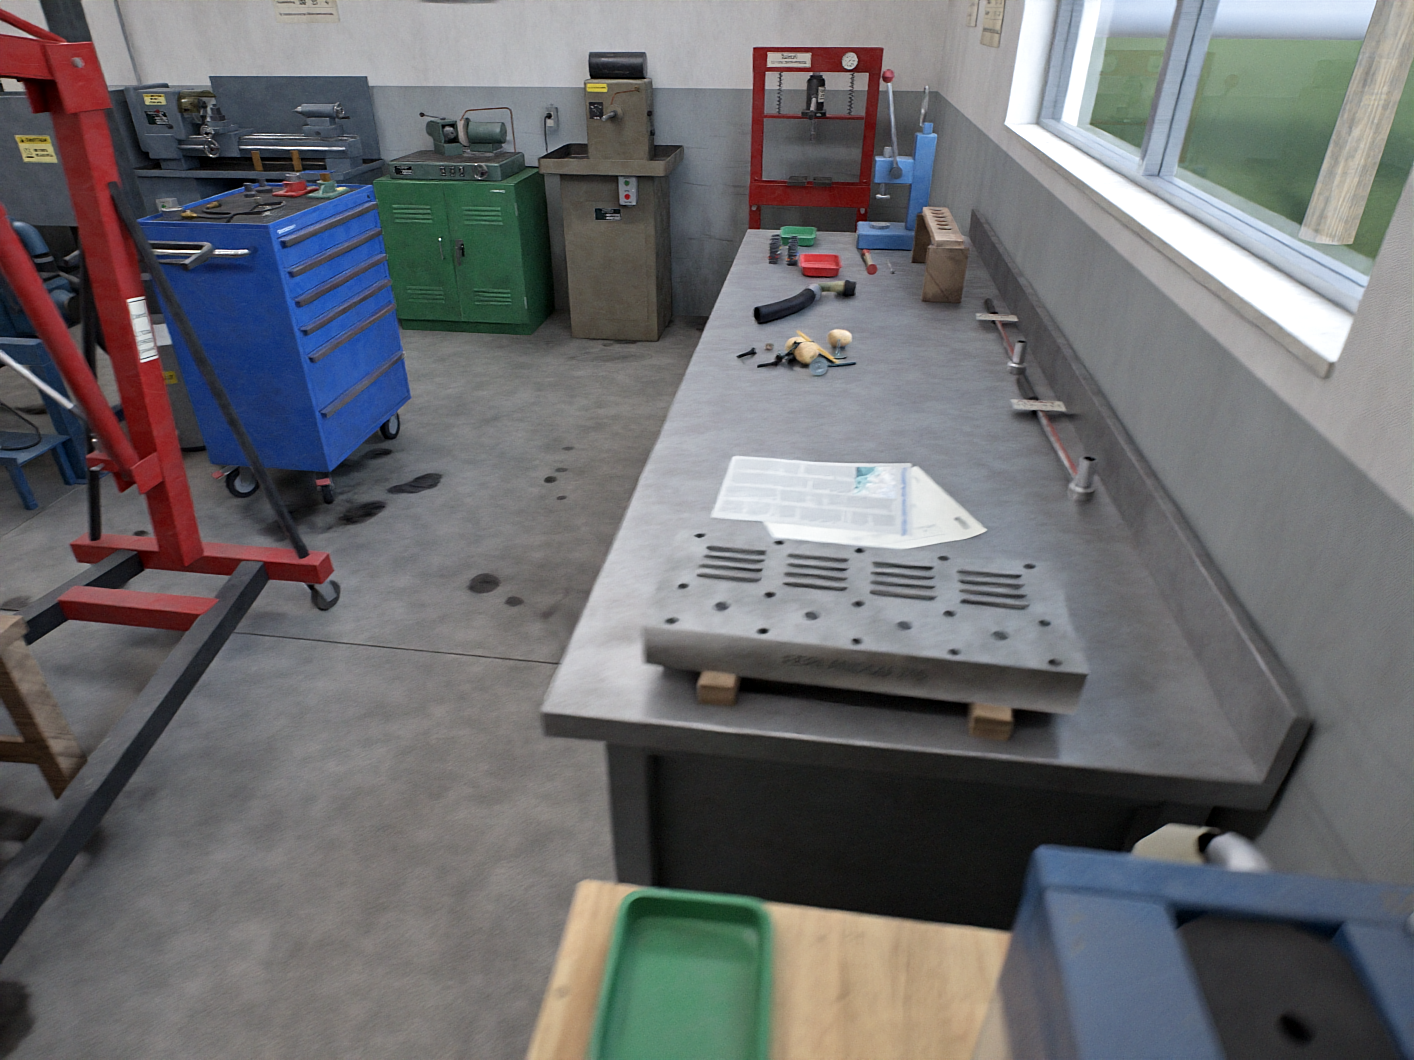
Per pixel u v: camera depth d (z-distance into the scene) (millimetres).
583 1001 665
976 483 1387
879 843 1124
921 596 973
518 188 4382
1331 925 461
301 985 1598
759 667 935
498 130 4420
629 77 4321
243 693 2281
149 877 1796
